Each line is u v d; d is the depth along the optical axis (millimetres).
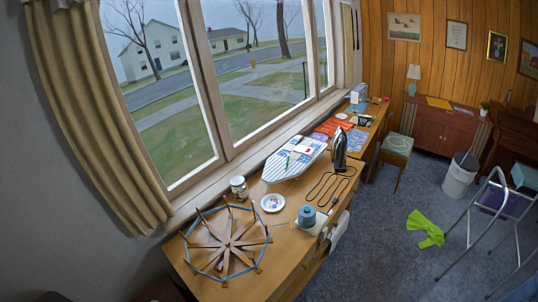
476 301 536
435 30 1440
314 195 917
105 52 536
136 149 624
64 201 470
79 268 520
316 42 1509
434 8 1302
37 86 330
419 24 1545
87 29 377
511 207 566
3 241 241
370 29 2041
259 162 1115
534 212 628
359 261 1227
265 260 673
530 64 585
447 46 1416
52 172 425
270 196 948
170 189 933
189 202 914
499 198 651
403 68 1995
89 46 410
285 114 1490
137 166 657
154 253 825
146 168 671
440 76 1665
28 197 351
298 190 965
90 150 504
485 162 1214
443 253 999
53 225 434
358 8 1922
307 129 1614
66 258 473
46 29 279
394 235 1315
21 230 318
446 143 1638
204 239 790
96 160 529
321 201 876
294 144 1187
